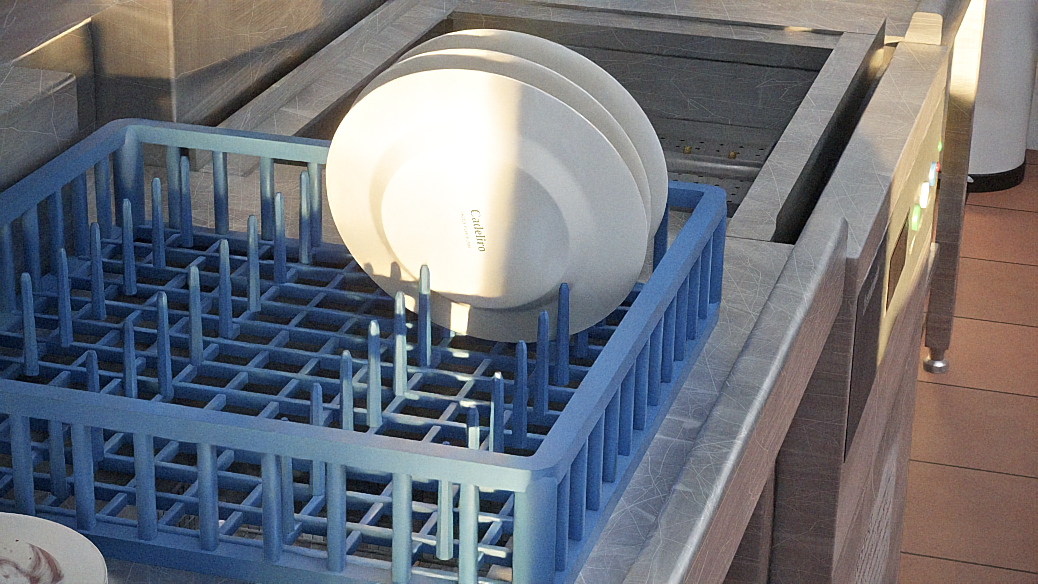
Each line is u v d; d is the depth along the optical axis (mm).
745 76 2463
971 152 4608
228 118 2075
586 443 1343
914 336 2487
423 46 1611
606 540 1393
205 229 1833
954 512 3335
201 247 1827
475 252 1554
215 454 1323
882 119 2203
